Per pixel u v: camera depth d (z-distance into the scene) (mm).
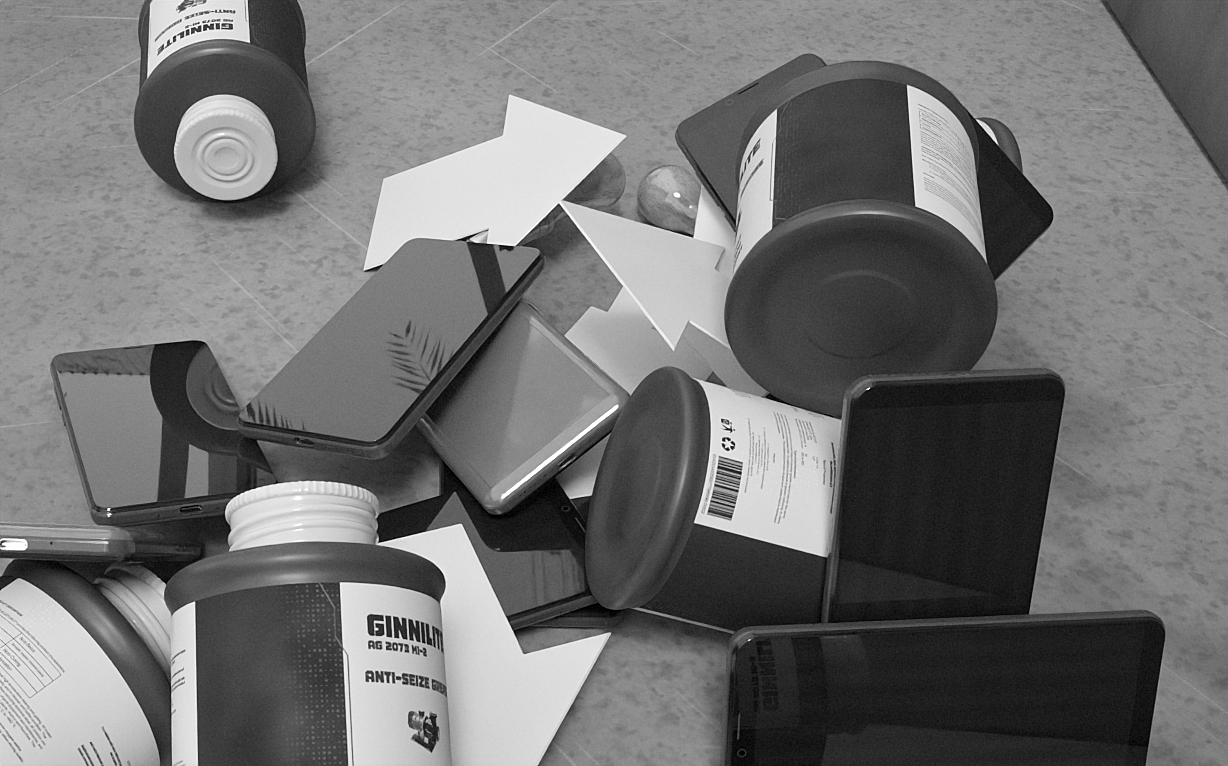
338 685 446
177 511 574
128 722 482
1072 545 636
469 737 531
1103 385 710
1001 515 510
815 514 524
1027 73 917
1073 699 525
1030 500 509
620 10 963
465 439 623
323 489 484
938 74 914
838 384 552
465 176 765
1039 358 723
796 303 531
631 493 560
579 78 902
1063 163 846
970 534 512
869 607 520
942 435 496
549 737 531
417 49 923
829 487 527
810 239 508
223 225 788
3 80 887
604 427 595
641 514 544
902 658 515
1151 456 676
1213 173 842
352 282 755
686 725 566
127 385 660
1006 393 492
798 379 552
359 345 641
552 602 576
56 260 763
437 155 839
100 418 632
